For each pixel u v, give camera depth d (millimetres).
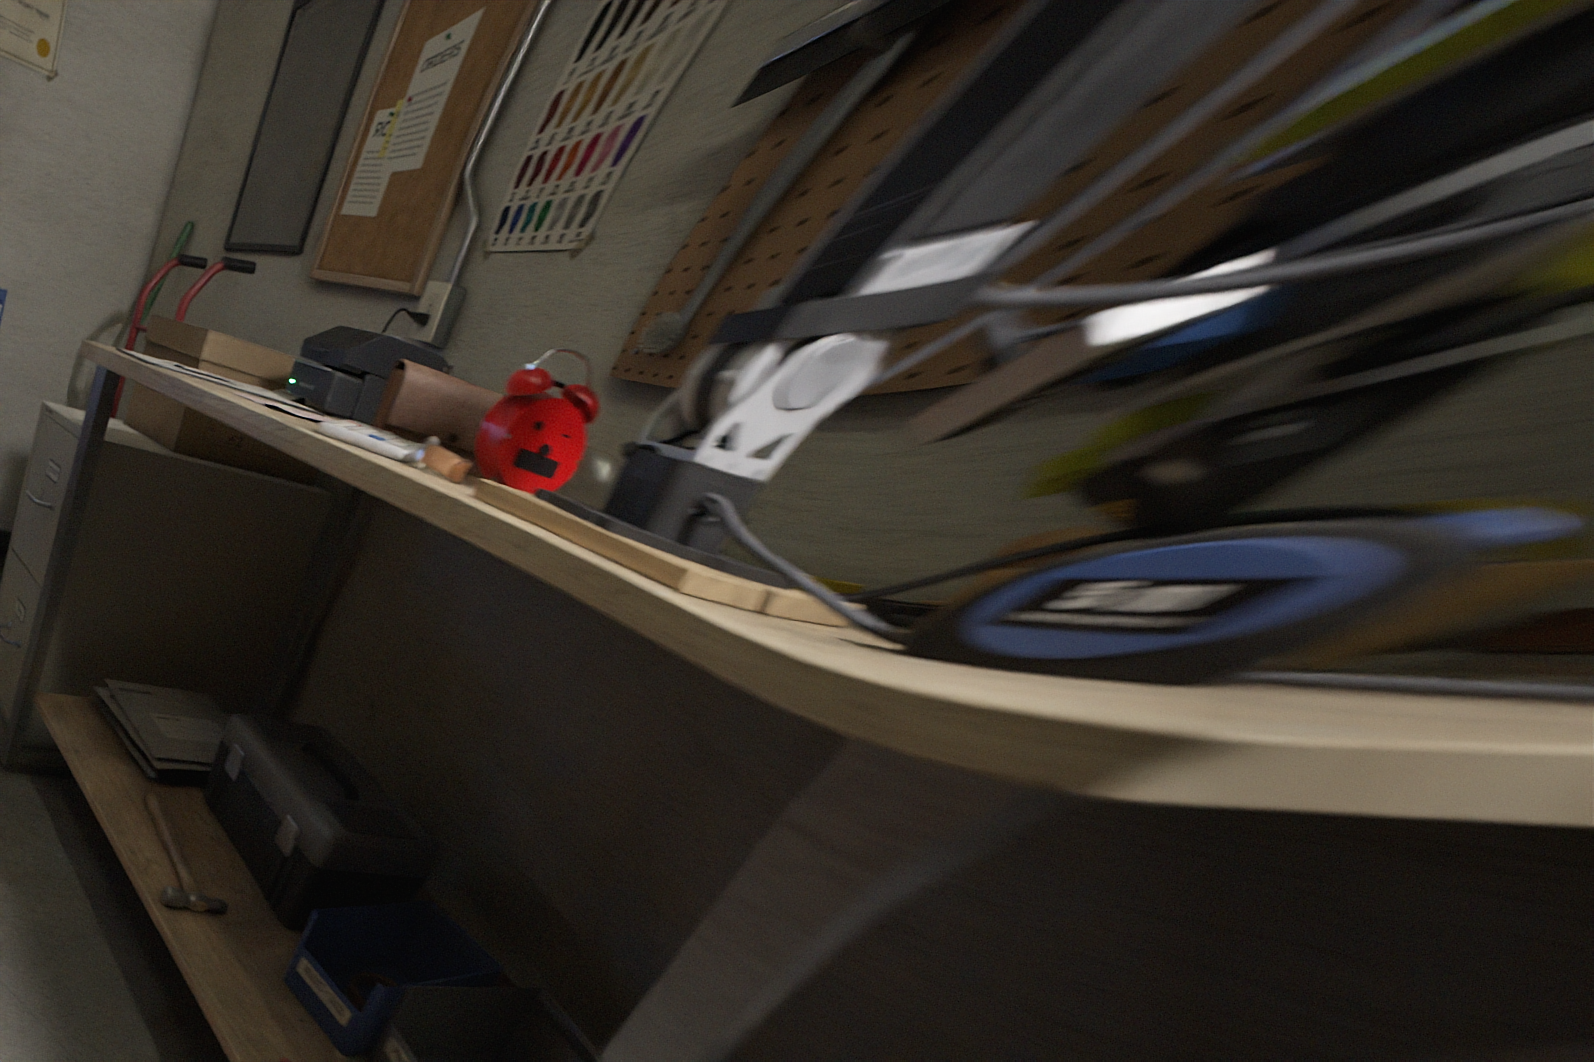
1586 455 850
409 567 1742
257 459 1909
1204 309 615
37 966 1403
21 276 2905
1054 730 402
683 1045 537
